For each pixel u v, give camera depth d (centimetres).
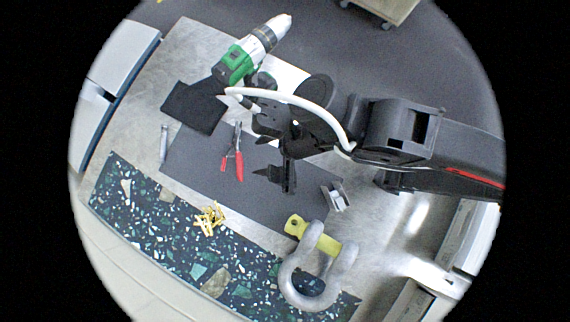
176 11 147.4
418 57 146.8
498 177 16.9
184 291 51.9
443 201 56.5
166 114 57.1
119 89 58.5
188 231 54.5
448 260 45.7
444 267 45.8
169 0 148.7
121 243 53.6
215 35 60.2
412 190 42.9
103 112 57.4
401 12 120.0
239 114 57.9
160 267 53.4
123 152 56.3
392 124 20.1
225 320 49.9
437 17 152.1
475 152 17.9
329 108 19.4
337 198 48.3
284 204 55.5
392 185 43.3
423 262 54.8
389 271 54.4
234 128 57.2
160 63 59.1
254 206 55.3
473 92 145.4
